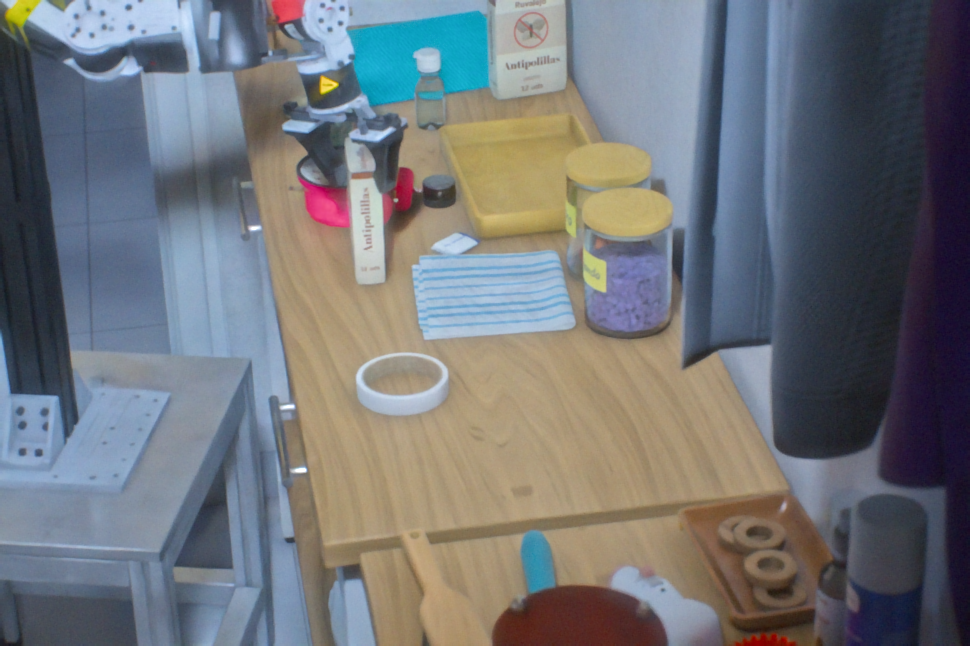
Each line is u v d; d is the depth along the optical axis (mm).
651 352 2258
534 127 2717
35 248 2614
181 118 3198
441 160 2681
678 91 2365
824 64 1432
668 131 2431
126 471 2687
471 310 2337
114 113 4882
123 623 3238
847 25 1427
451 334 2297
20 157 2560
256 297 3364
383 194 2495
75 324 4038
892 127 1483
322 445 2118
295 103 2392
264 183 2636
